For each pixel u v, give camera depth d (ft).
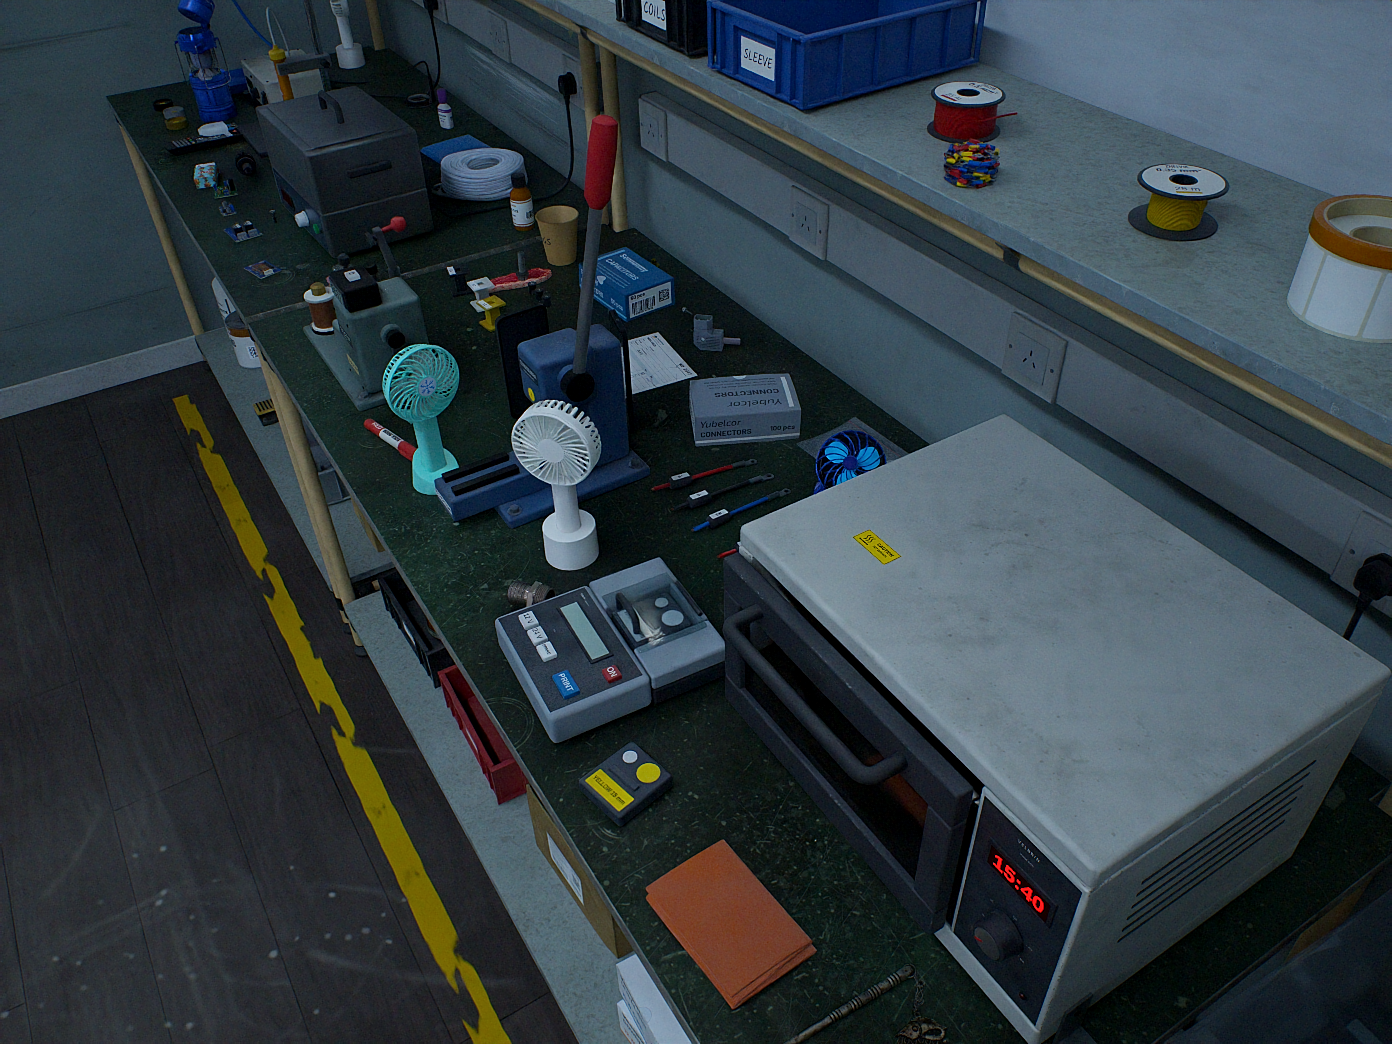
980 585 3.101
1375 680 2.810
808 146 3.715
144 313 10.259
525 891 5.661
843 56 3.620
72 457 9.561
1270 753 2.644
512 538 4.665
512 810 6.043
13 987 5.872
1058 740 2.678
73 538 8.721
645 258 6.627
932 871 2.912
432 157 7.844
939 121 3.468
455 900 6.214
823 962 3.189
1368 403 2.311
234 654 7.715
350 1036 5.634
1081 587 3.087
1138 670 2.846
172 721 7.260
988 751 2.657
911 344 5.193
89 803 6.772
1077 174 3.246
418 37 9.534
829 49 3.600
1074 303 4.240
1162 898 2.805
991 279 4.549
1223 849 2.864
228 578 8.323
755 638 3.569
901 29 3.726
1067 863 2.485
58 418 10.030
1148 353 4.023
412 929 6.083
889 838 3.180
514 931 6.062
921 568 3.160
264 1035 5.647
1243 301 2.651
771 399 5.139
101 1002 5.799
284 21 9.581
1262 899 3.314
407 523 4.755
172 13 9.104
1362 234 2.550
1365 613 3.641
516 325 5.065
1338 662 2.853
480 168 7.508
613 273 6.136
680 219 6.685
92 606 8.118
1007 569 3.150
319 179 6.329
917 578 3.128
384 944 6.018
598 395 4.713
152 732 7.192
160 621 7.983
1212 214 3.021
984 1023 3.044
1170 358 3.947
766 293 6.141
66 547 8.638
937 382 5.128
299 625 7.917
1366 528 3.375
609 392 4.737
